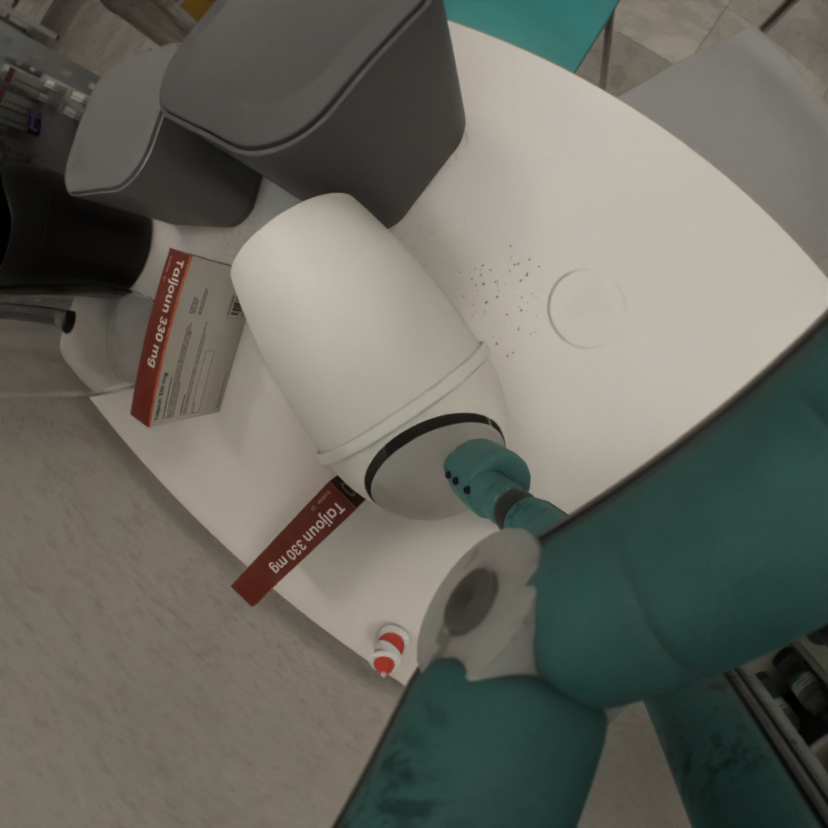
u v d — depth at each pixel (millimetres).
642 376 272
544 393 291
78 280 291
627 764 411
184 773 180
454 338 203
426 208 288
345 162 181
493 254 283
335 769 253
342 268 182
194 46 147
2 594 184
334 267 182
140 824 129
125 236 313
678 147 235
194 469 376
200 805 166
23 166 195
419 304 195
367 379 185
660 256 255
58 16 1229
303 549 250
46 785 110
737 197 230
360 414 189
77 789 122
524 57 248
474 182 277
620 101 239
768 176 427
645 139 241
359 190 215
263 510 362
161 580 314
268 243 182
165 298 247
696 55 413
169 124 191
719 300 249
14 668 152
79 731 155
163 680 235
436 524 325
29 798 96
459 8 488
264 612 366
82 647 207
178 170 219
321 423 201
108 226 289
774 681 818
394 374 186
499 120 264
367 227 197
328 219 186
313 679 329
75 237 257
